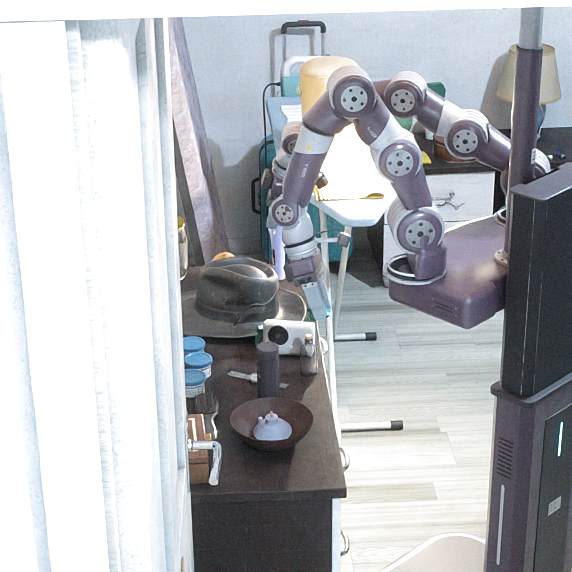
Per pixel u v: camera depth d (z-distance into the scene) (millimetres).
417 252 2840
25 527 1532
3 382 1453
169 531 2146
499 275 2883
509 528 3051
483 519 4076
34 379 1438
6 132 1323
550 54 5288
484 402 4683
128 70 1548
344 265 4622
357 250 5820
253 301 3425
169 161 2271
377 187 4025
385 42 5456
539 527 3083
